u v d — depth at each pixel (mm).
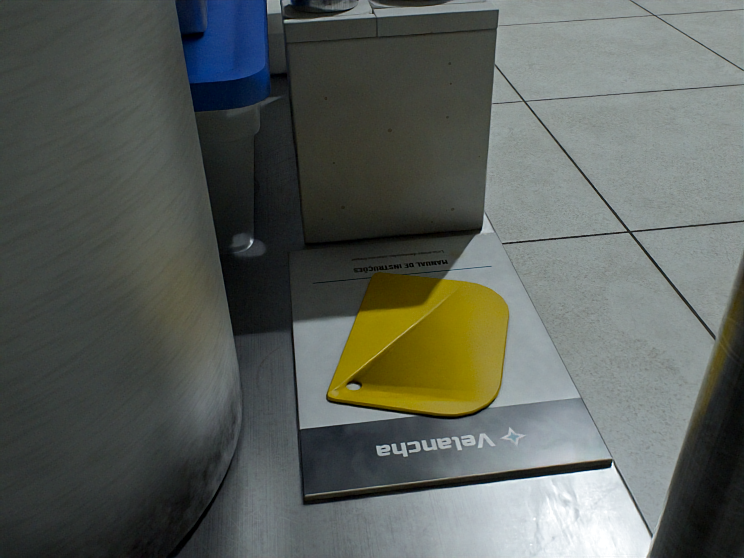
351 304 454
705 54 1475
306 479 344
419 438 363
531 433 363
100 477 264
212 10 556
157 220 256
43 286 218
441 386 389
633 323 784
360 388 390
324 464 351
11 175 198
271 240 526
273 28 749
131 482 278
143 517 290
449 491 341
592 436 361
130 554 291
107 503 271
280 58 792
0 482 235
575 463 348
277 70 802
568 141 1160
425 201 511
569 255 895
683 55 1474
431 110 473
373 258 496
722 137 1156
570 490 339
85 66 209
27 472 240
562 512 330
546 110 1264
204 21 497
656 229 938
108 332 245
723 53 1477
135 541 291
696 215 963
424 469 347
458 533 322
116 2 217
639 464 628
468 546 317
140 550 295
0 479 235
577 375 721
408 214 515
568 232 938
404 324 433
